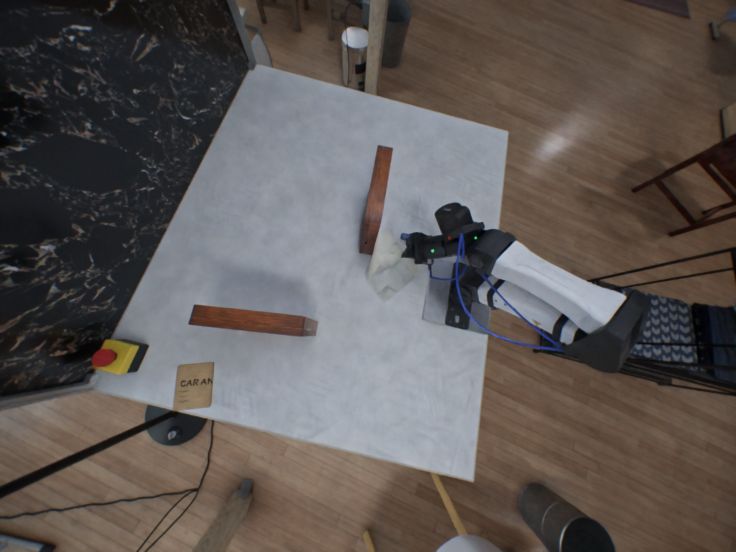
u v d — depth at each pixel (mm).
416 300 725
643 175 1986
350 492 1269
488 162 877
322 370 654
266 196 770
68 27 416
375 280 727
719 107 2277
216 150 797
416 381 667
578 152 1990
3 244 405
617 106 2165
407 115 900
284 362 651
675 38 2490
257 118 842
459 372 682
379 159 580
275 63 1961
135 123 559
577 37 2362
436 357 688
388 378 663
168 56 595
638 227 1851
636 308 351
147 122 585
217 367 635
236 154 799
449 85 2059
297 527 1214
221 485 1231
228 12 738
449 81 2071
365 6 1369
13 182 399
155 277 679
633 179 1967
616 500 1364
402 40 1881
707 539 1352
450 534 1259
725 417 1535
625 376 1548
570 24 2404
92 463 1210
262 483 1247
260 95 868
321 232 754
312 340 671
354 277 727
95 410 1267
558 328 438
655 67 2346
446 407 656
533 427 1425
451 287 716
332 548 1204
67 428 1237
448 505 1043
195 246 710
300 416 622
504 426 1413
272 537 1195
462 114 1989
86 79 456
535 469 1370
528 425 1426
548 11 2427
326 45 2058
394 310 712
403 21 1897
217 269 699
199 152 764
